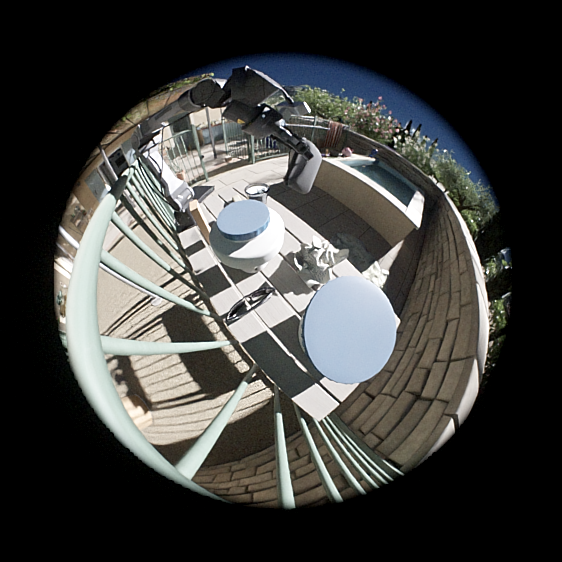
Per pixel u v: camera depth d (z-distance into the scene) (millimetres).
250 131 152
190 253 404
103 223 53
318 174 1693
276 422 161
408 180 1938
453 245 721
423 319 726
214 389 825
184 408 689
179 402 706
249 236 234
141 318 968
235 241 249
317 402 259
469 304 309
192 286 358
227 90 58
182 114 1714
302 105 106
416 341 651
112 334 794
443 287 673
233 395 148
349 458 121
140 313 987
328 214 1622
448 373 228
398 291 1255
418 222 1060
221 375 884
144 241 1358
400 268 1387
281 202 1659
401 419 274
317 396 266
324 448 394
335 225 1549
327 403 257
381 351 199
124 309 963
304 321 229
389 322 222
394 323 221
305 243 401
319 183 1809
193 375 849
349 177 1371
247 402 809
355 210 1665
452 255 694
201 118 2396
